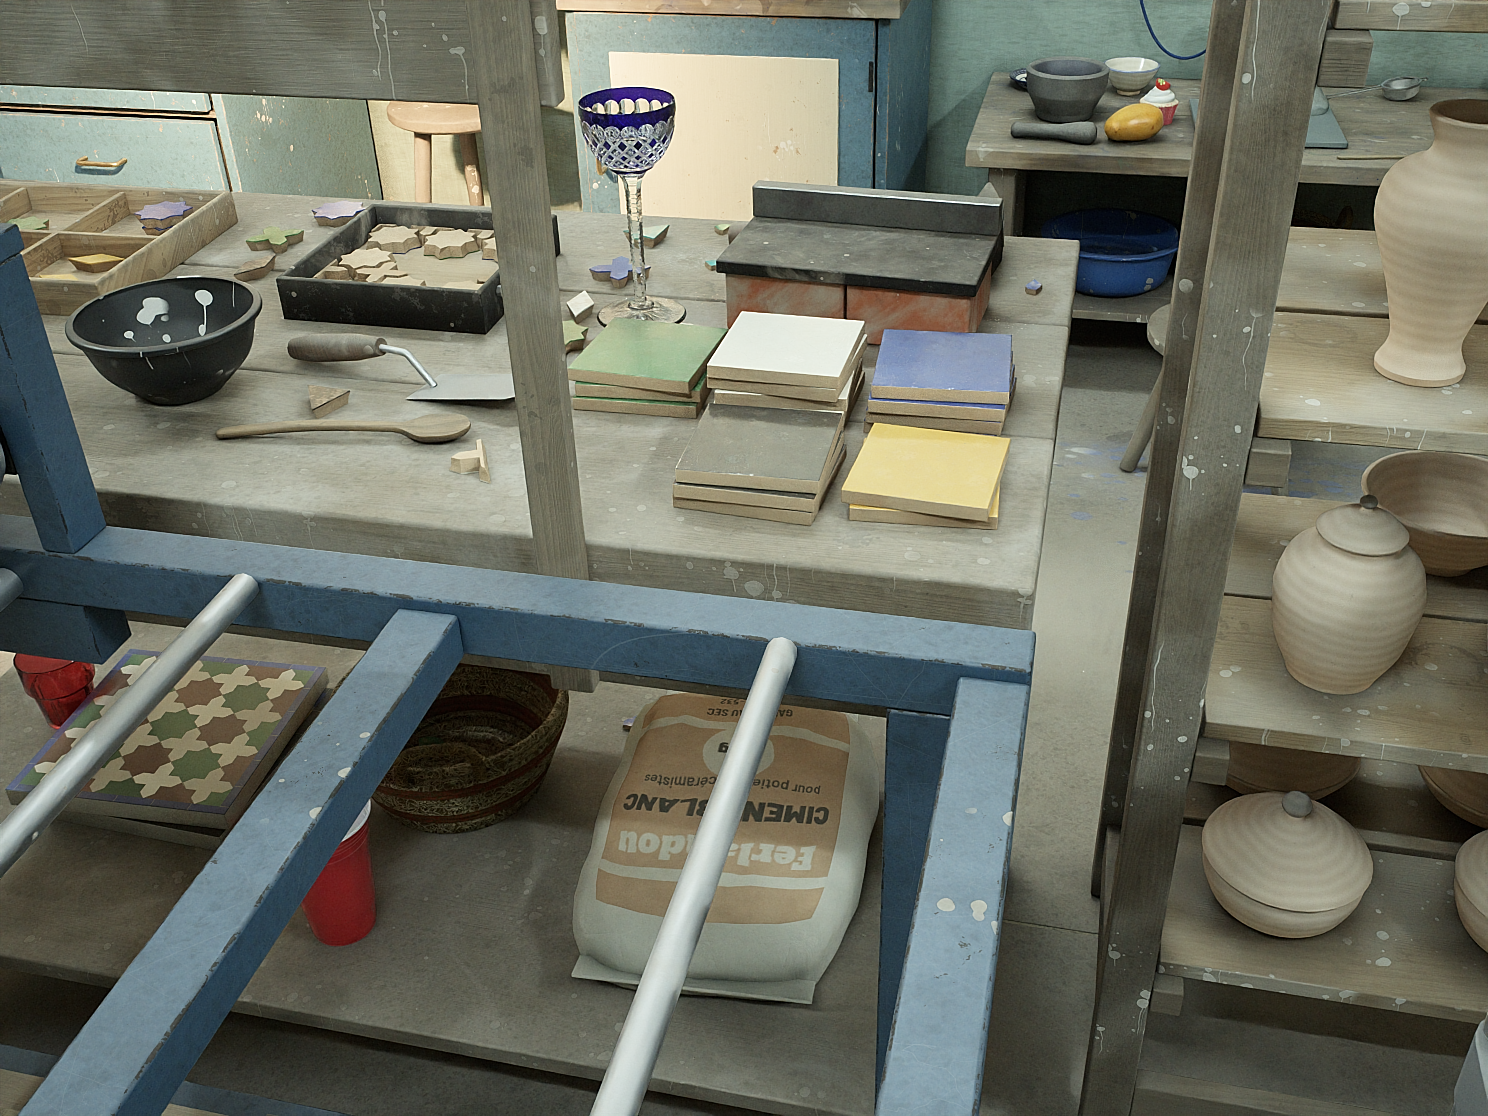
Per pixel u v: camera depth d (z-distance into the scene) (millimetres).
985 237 1254
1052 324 1264
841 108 2544
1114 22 2932
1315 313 1185
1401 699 1204
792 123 2575
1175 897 1403
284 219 1537
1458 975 1315
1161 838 1236
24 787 1599
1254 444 1035
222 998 666
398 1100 1564
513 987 1405
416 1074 1591
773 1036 1348
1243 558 1385
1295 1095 1537
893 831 896
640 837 1440
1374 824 1478
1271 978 1319
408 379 1207
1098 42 2960
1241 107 909
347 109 3308
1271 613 1310
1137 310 2827
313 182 3198
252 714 1694
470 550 1017
